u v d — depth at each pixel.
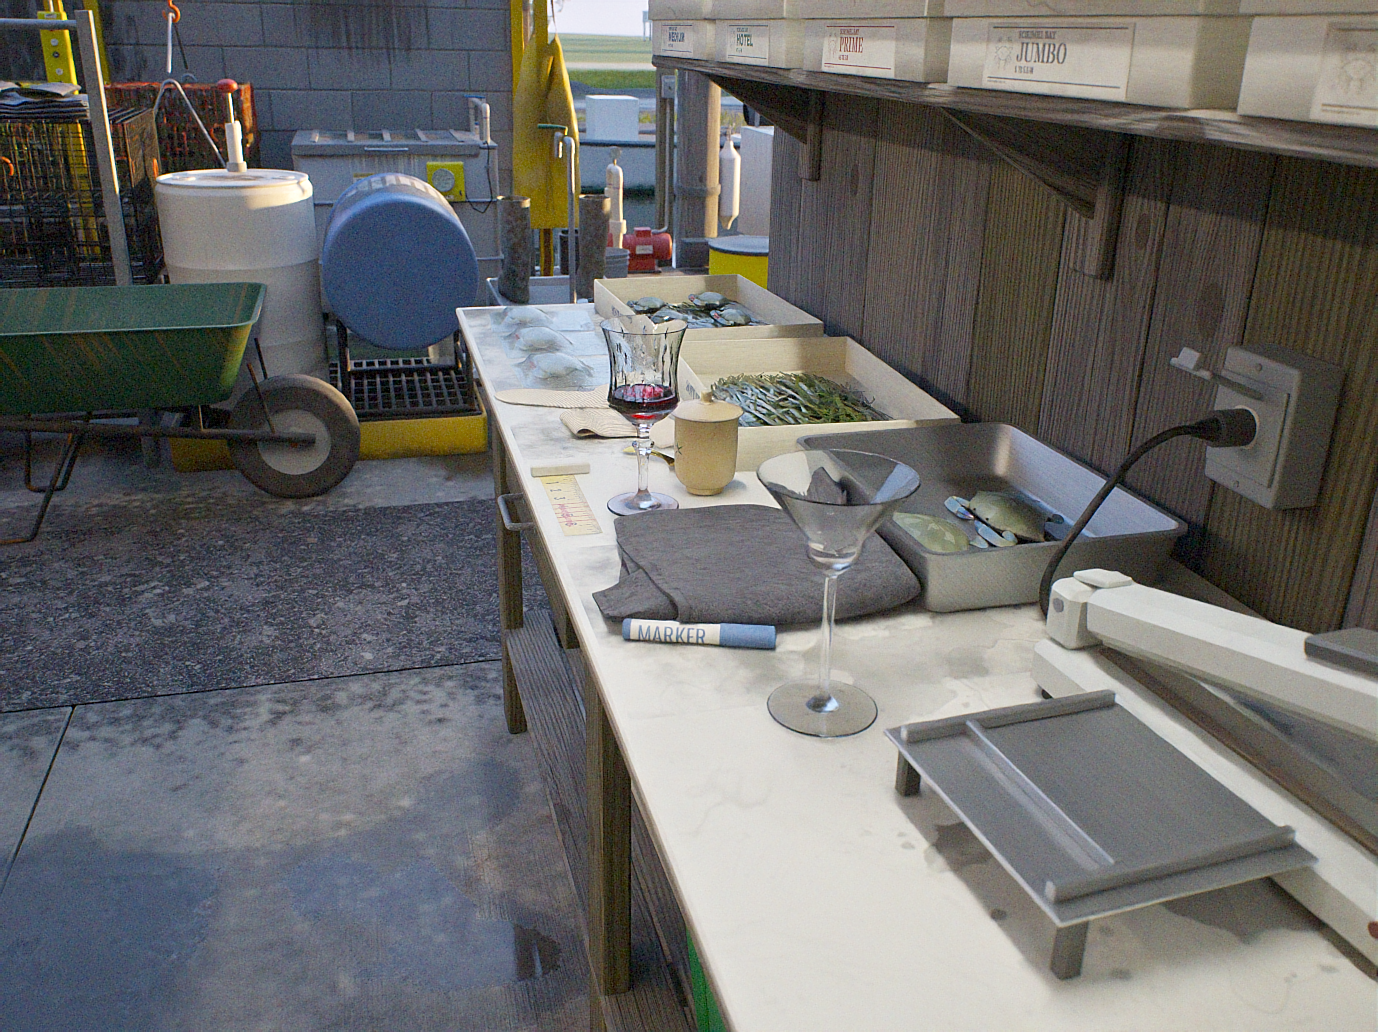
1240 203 1.110
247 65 6.127
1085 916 0.643
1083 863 0.683
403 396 4.252
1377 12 0.627
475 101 6.124
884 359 1.908
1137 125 0.831
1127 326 1.289
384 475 3.867
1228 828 0.716
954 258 1.655
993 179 1.537
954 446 1.392
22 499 3.613
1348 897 0.676
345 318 3.715
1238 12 0.761
